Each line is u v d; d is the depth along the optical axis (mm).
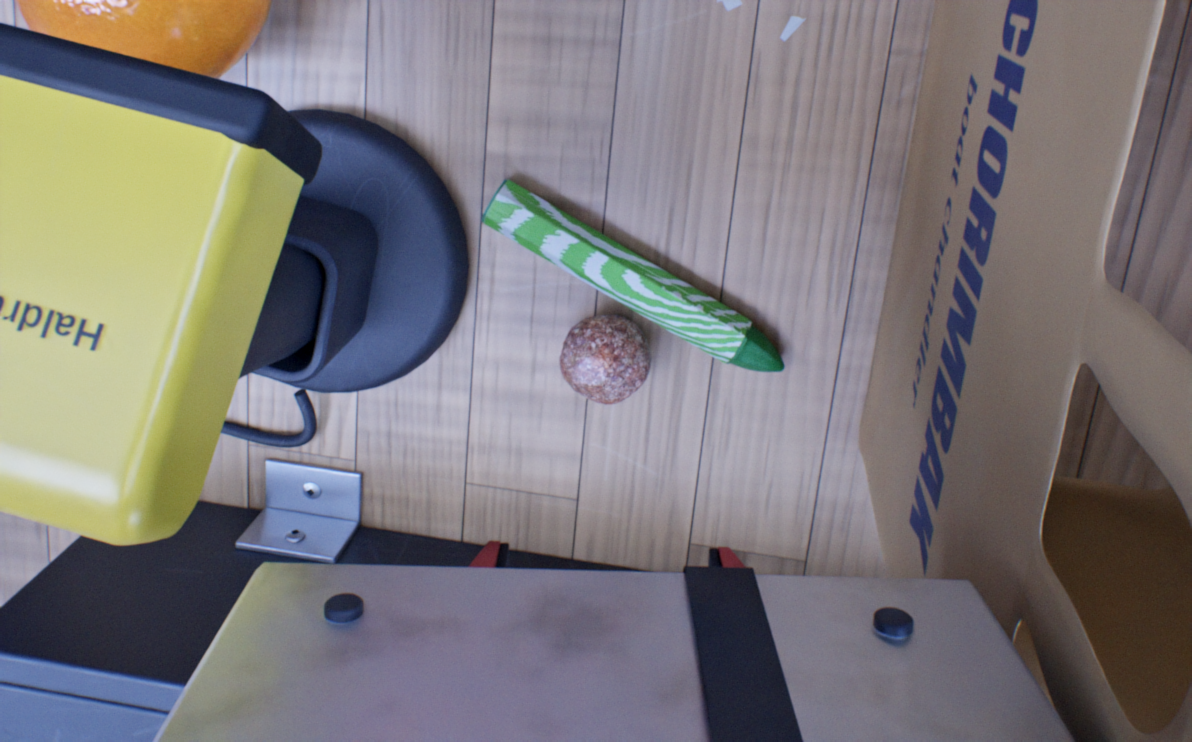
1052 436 189
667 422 413
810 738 144
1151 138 360
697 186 386
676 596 177
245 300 248
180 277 226
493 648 162
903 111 369
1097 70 189
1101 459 393
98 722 355
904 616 170
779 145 378
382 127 390
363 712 146
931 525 272
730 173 383
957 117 302
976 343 249
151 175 229
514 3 377
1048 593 181
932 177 327
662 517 424
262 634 163
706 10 369
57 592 385
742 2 367
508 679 154
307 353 375
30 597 381
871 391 387
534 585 179
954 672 159
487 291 408
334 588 177
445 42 385
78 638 363
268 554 418
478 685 153
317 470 436
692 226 390
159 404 224
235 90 230
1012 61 249
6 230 228
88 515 223
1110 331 168
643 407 412
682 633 167
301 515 441
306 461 439
